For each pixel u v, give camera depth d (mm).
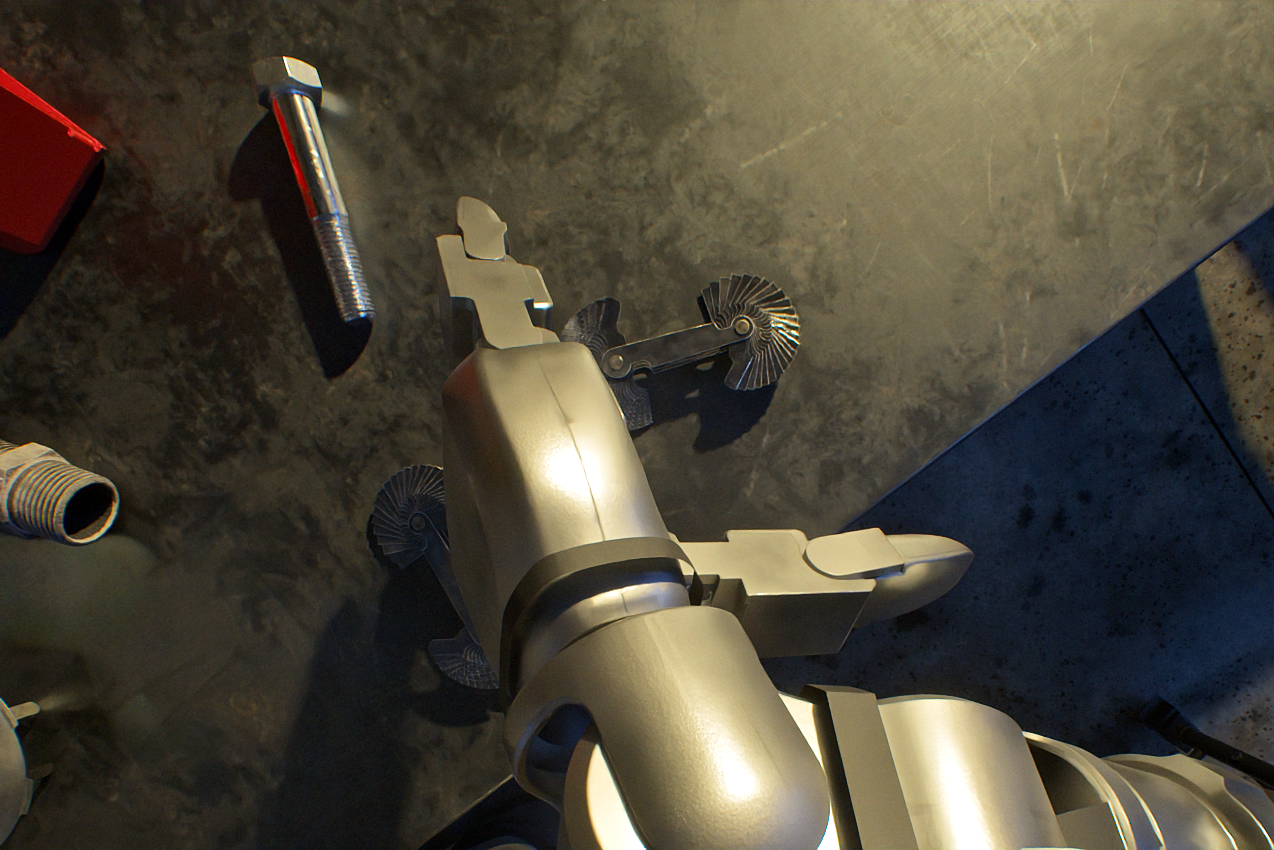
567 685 138
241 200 319
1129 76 318
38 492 302
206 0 309
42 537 338
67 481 306
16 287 323
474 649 333
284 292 325
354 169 318
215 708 350
